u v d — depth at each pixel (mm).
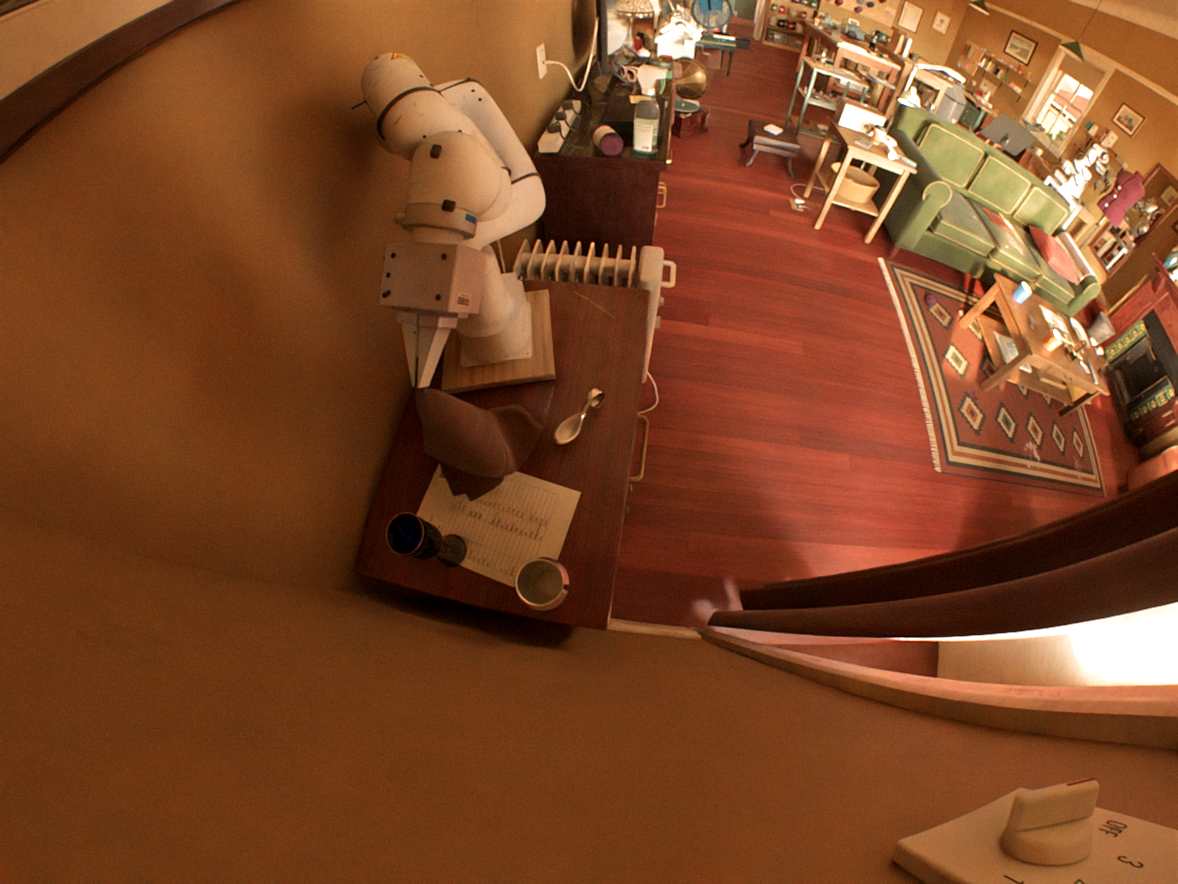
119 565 141
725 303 1728
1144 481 954
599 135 928
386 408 630
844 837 78
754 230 1959
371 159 440
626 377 663
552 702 255
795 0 3389
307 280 395
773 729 222
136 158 119
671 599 1232
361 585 587
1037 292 1567
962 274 1921
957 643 983
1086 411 1490
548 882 64
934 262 1944
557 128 957
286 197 319
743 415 1496
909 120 1481
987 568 294
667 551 1297
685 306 1719
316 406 456
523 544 554
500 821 93
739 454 1431
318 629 269
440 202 307
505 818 95
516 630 639
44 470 94
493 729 179
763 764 160
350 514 554
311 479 459
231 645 150
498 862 70
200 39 109
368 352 555
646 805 118
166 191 166
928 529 1279
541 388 657
